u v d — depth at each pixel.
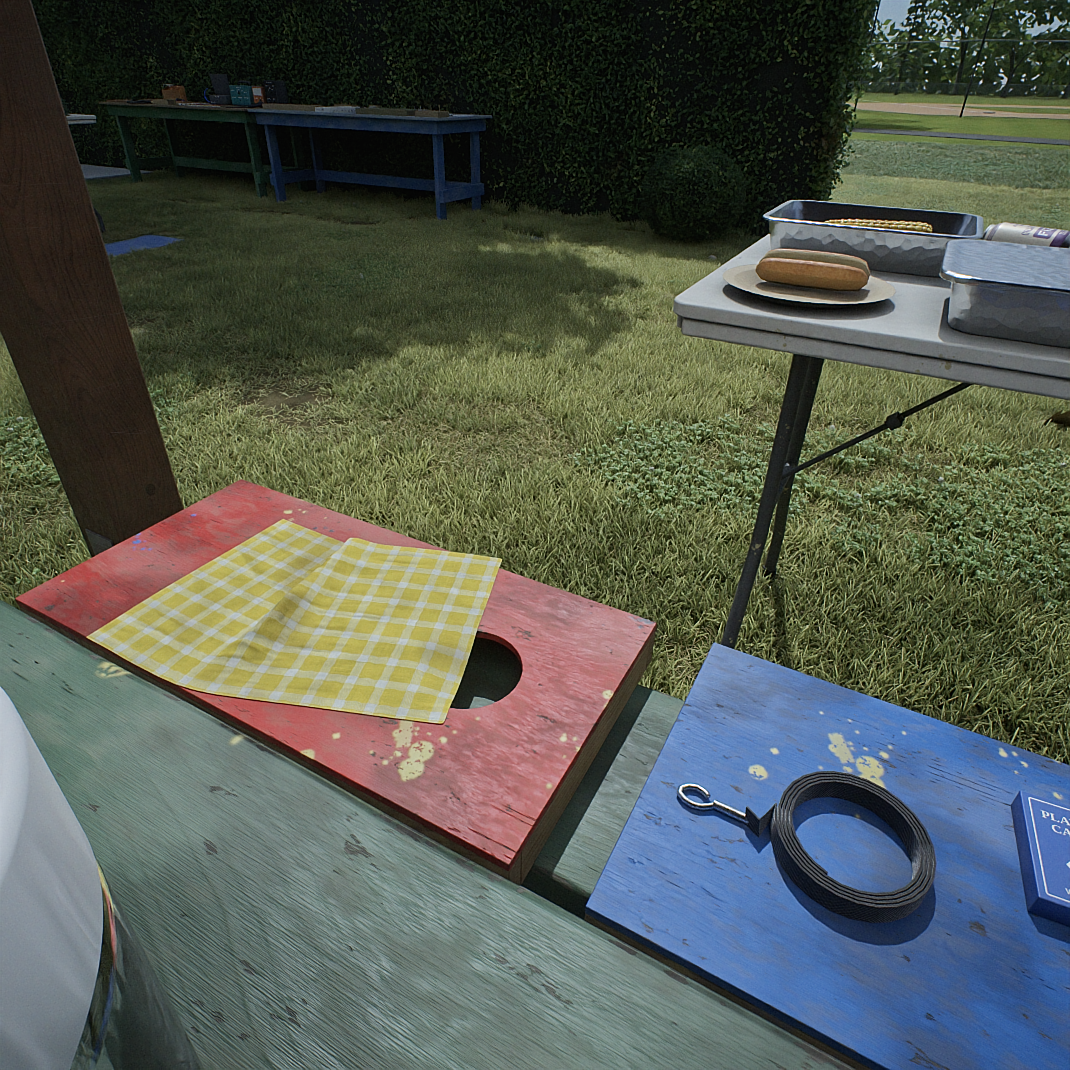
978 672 1.345
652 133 5.177
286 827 0.237
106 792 0.247
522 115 5.585
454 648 0.689
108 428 1.213
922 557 1.670
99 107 7.743
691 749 0.585
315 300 3.490
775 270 0.968
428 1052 0.183
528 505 1.869
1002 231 1.093
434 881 0.222
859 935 0.459
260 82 6.594
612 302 3.569
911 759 0.580
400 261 4.184
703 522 1.780
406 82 5.925
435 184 5.404
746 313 0.884
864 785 0.534
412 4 5.591
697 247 4.695
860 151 12.148
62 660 0.302
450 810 0.532
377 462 2.040
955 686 1.278
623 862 0.499
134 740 0.267
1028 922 0.468
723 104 4.871
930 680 1.306
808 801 0.544
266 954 0.203
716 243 4.897
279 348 2.902
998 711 1.277
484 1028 0.188
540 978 0.199
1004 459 2.178
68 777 0.252
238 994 0.194
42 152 1.013
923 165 9.957
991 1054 0.404
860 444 2.164
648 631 0.710
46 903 0.081
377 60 5.957
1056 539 1.748
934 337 0.807
